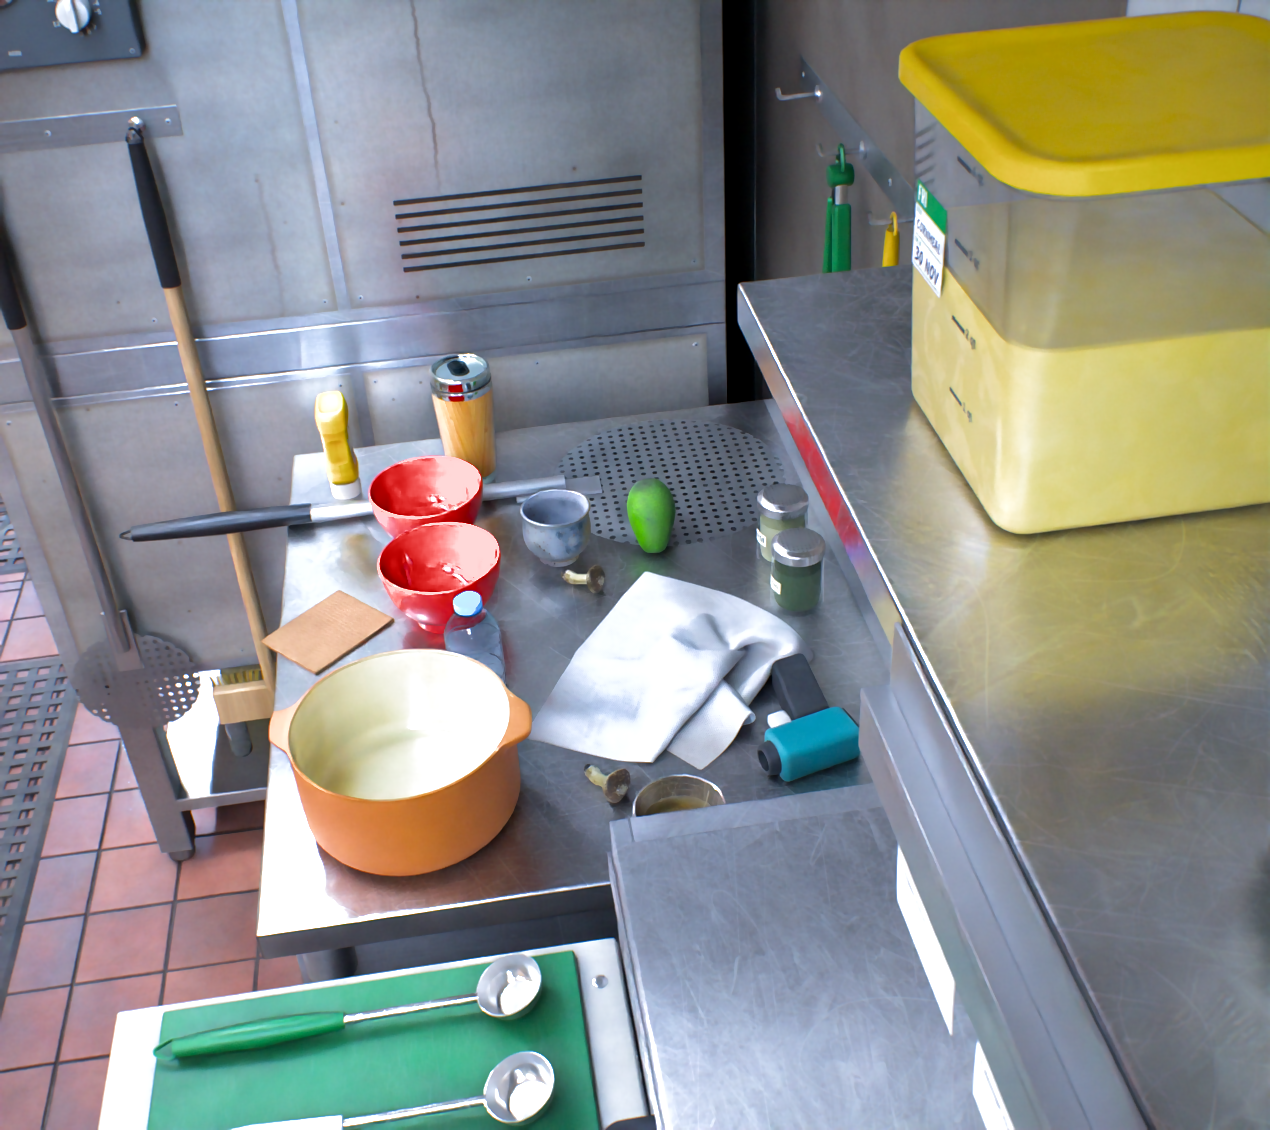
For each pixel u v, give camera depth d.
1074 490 0.681
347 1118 1.202
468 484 1.933
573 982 1.323
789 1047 1.068
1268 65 0.665
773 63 2.004
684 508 1.965
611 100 1.973
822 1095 1.035
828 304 0.911
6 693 3.143
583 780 1.554
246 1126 1.197
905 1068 1.049
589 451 2.098
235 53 1.866
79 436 2.146
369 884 1.450
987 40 0.716
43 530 2.229
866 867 1.205
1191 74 0.661
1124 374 0.643
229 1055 1.279
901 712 0.662
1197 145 0.590
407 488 1.948
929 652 0.631
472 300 2.115
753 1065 1.057
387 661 1.562
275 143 1.940
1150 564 0.675
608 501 1.989
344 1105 1.232
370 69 1.903
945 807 0.613
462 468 1.933
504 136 1.980
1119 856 0.532
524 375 2.196
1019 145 0.600
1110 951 0.498
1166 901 0.514
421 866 1.433
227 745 2.740
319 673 1.724
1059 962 0.500
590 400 2.237
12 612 3.392
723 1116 1.025
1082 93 0.647
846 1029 1.078
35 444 2.143
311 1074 1.259
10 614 3.385
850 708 1.625
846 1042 1.069
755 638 1.682
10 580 3.498
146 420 2.147
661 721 1.599
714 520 1.938
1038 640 0.634
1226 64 0.669
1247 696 0.598
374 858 1.426
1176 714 0.592
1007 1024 0.524
